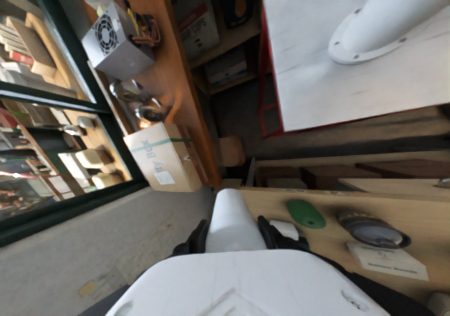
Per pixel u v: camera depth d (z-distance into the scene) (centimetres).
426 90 16.7
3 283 15.5
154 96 29.8
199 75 88.7
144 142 26.1
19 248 17.7
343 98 20.3
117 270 26.8
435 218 20.6
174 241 43.5
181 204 50.5
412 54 16.0
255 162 94.9
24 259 17.1
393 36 14.4
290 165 84.7
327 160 74.3
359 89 19.2
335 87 20.2
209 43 55.3
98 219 25.2
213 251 8.9
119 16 19.2
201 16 43.6
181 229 47.8
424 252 23.1
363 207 24.4
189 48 56.6
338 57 18.2
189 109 27.1
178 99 27.3
